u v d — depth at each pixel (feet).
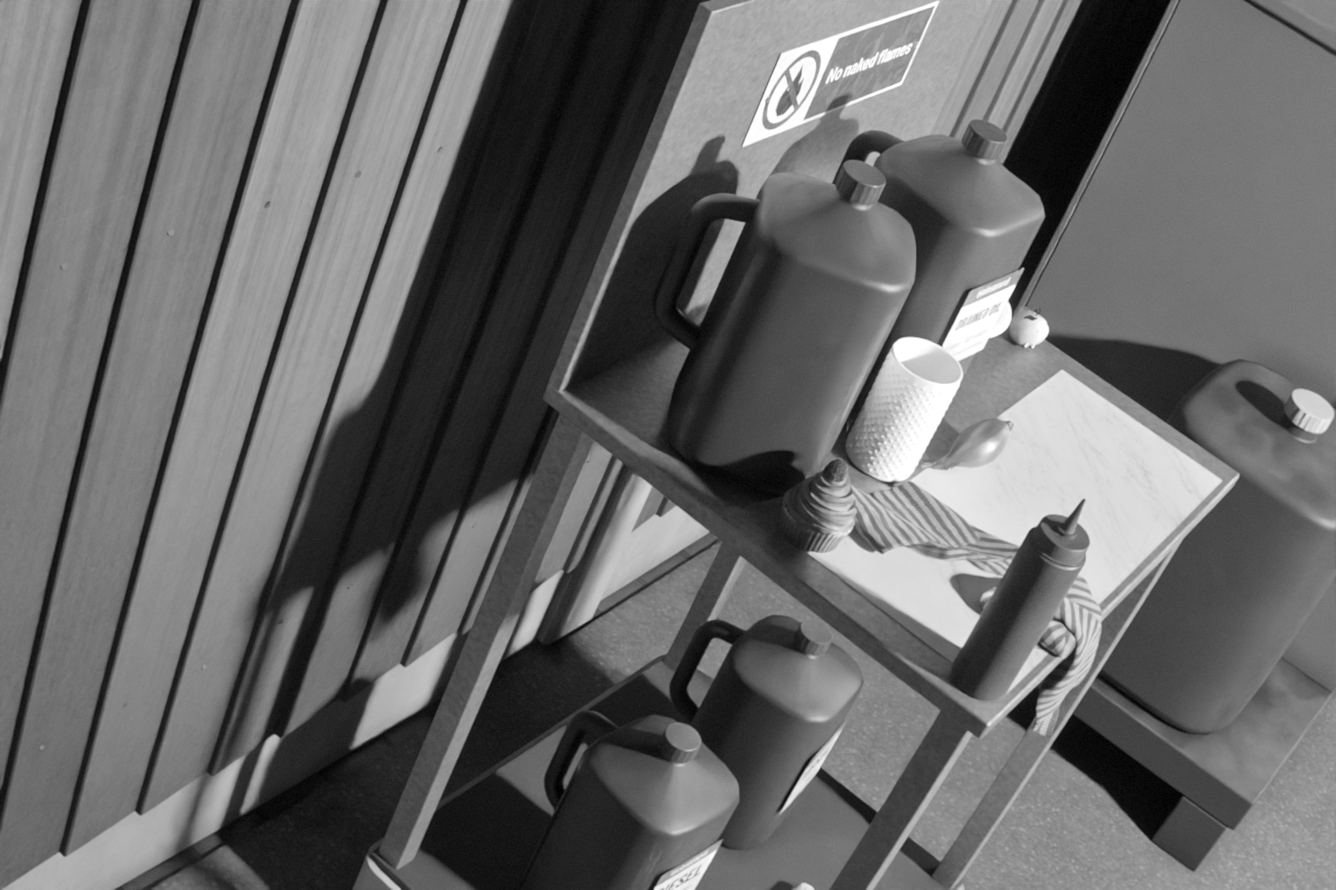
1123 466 6.581
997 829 8.652
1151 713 8.887
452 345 6.566
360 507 6.639
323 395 6.092
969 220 5.989
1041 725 5.890
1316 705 9.301
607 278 5.786
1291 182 9.204
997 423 6.297
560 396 5.951
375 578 7.076
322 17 5.047
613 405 5.980
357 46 5.265
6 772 5.779
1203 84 9.401
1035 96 10.137
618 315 5.988
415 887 6.825
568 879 6.689
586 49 6.193
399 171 5.758
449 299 6.357
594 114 6.483
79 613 5.615
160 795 6.630
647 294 6.073
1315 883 8.901
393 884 6.843
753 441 5.739
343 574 6.805
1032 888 8.376
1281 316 9.329
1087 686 7.151
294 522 6.330
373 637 7.286
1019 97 9.930
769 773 7.252
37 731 5.761
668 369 6.240
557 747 6.971
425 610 7.541
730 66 5.676
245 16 4.810
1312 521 8.253
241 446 5.874
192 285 5.235
